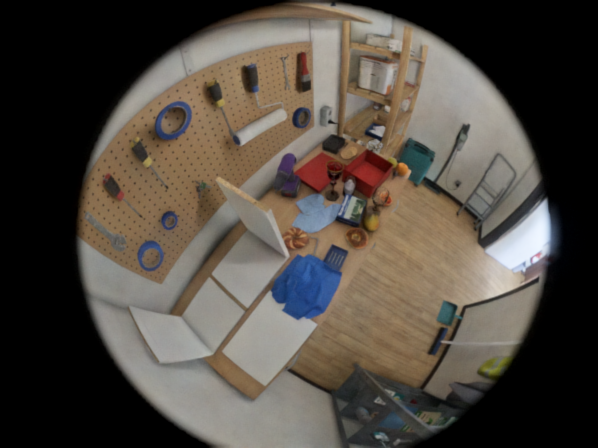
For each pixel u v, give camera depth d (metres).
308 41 0.440
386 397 0.543
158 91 0.205
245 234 0.842
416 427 0.214
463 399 0.400
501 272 1.513
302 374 1.266
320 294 0.714
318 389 1.132
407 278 1.611
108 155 0.167
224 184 0.515
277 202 0.932
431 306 1.471
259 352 0.619
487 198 1.517
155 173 0.340
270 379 0.565
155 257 0.497
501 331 0.604
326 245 0.830
